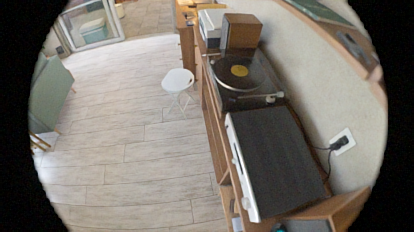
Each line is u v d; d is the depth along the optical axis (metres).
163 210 1.142
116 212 1.091
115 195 1.174
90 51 2.472
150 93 1.859
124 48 2.471
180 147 1.473
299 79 0.720
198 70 1.461
